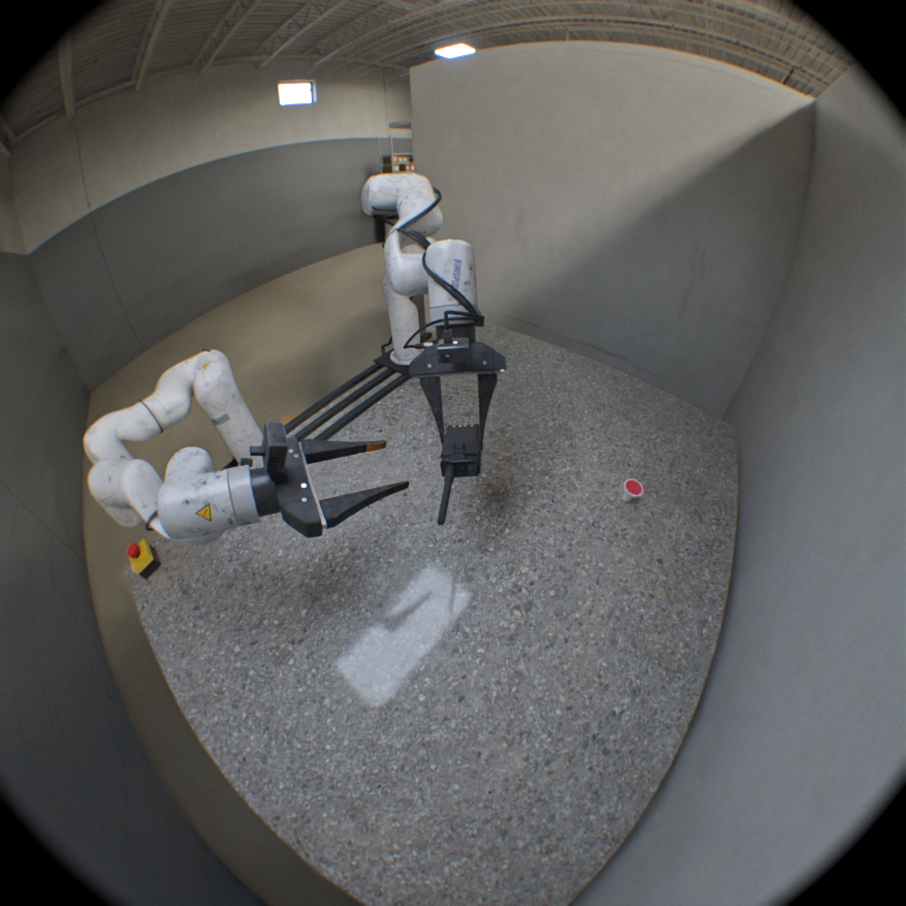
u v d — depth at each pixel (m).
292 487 0.369
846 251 0.298
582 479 0.745
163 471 1.980
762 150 0.493
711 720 0.396
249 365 2.990
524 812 0.282
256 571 0.596
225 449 2.122
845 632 0.180
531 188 1.412
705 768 0.291
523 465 0.782
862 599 0.172
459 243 0.407
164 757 0.659
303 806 0.277
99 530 1.547
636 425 0.871
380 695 0.440
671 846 0.168
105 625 1.069
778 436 0.730
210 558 0.608
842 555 0.271
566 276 1.666
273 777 0.308
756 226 0.775
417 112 1.357
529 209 1.513
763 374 0.988
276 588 0.572
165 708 0.858
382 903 0.141
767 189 0.611
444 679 0.462
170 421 0.520
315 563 0.616
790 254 0.717
